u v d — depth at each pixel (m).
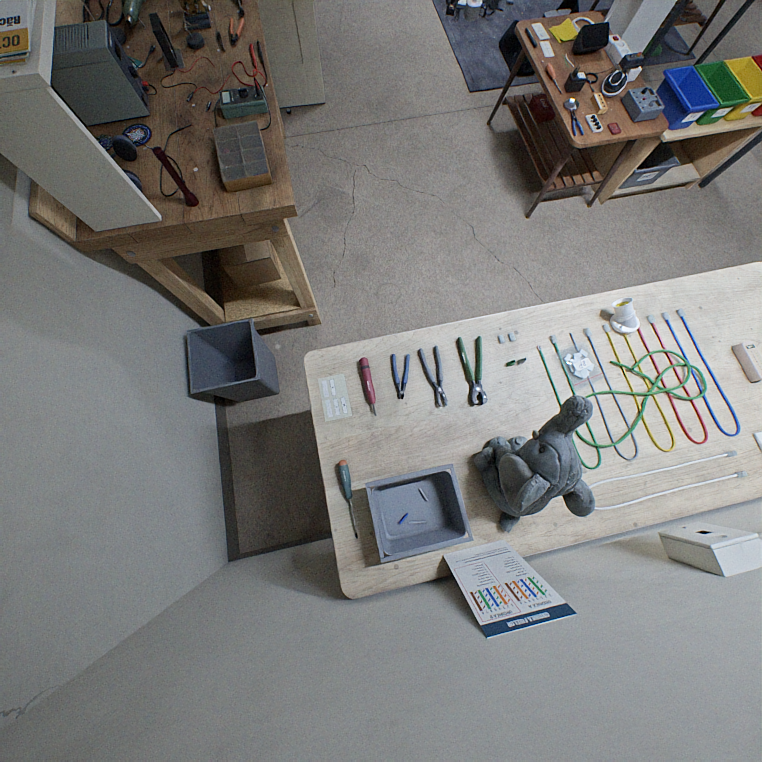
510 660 0.370
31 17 0.495
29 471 0.564
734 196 1.794
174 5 0.971
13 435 0.550
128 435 0.818
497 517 0.648
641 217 1.751
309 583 0.771
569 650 0.365
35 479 0.571
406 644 0.445
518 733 0.281
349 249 1.681
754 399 0.718
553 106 1.368
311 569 0.877
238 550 1.286
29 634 0.513
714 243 1.710
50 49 0.504
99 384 0.759
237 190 0.783
